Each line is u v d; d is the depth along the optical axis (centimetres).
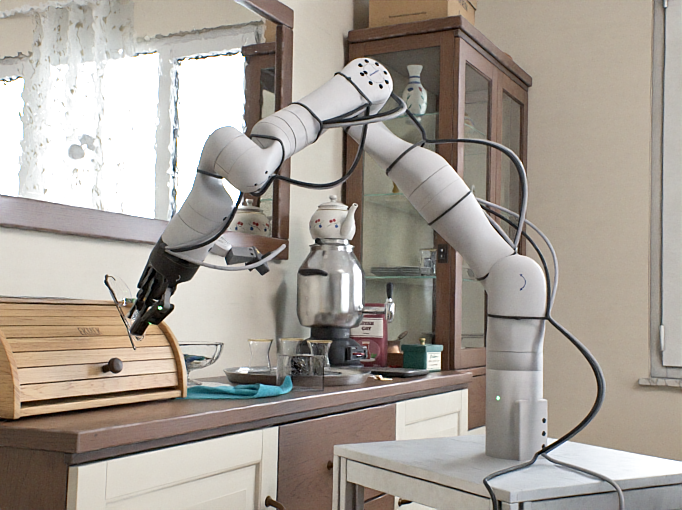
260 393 170.8
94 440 124.3
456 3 290.8
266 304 251.9
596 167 332.1
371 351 266.5
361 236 288.0
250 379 202.9
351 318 246.1
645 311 321.2
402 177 148.7
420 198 147.9
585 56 336.6
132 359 156.7
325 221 248.2
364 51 290.7
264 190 136.3
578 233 333.6
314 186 140.6
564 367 333.0
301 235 269.7
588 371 328.9
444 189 146.6
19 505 127.2
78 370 144.8
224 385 196.4
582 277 331.9
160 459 138.4
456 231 149.2
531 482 123.1
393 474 138.4
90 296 190.7
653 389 318.5
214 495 151.2
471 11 306.3
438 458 141.4
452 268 272.6
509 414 142.5
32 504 126.2
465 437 166.3
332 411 188.3
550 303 145.2
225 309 234.2
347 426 194.2
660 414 317.0
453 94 276.3
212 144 128.2
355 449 148.8
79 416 139.0
